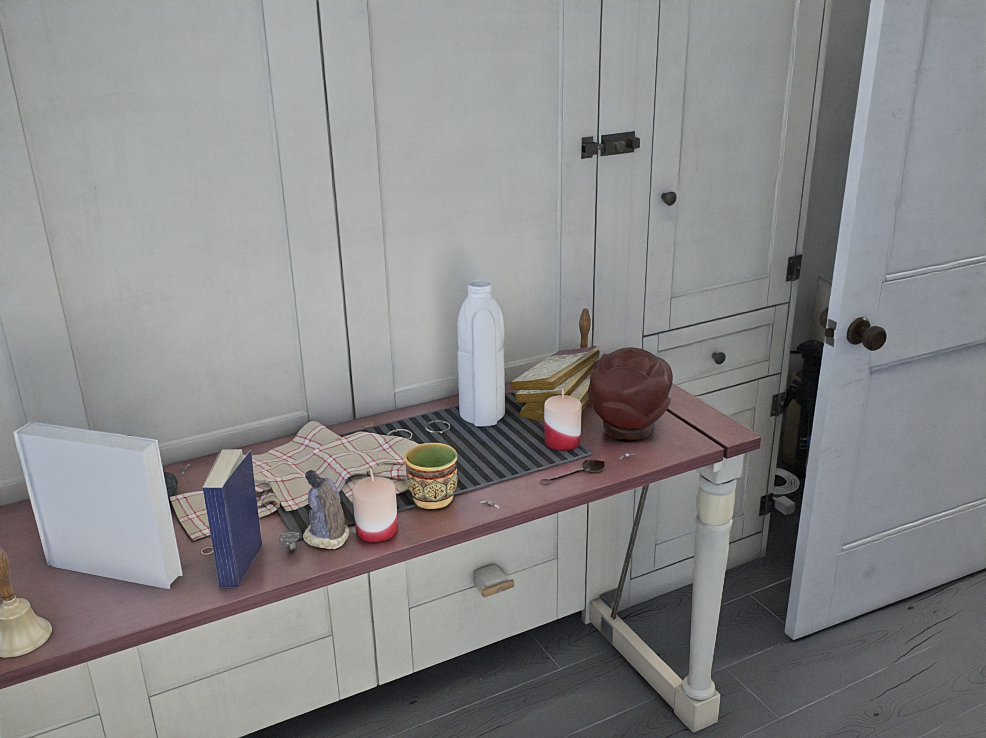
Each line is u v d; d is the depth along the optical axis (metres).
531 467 1.747
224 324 1.748
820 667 2.339
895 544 2.444
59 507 1.439
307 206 1.733
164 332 1.701
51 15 1.443
